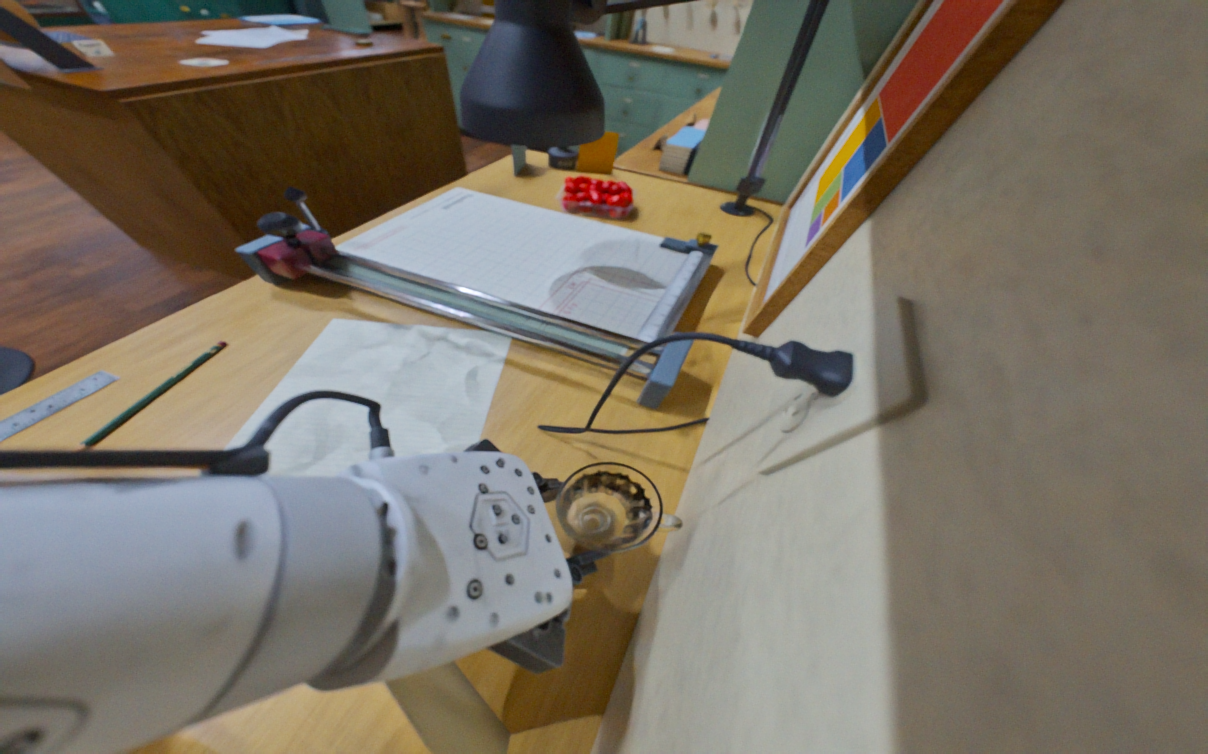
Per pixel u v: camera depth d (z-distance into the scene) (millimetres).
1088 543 67
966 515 91
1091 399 78
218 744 232
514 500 205
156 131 1064
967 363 114
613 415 425
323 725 241
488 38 334
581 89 353
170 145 1102
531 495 219
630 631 289
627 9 369
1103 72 123
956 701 74
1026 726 63
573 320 441
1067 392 83
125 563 82
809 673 111
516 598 163
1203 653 51
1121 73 116
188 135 1125
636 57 2327
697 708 155
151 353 429
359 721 244
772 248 523
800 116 732
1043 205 118
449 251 574
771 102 730
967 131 193
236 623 92
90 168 1343
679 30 2403
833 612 114
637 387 456
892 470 121
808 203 491
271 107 1271
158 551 87
